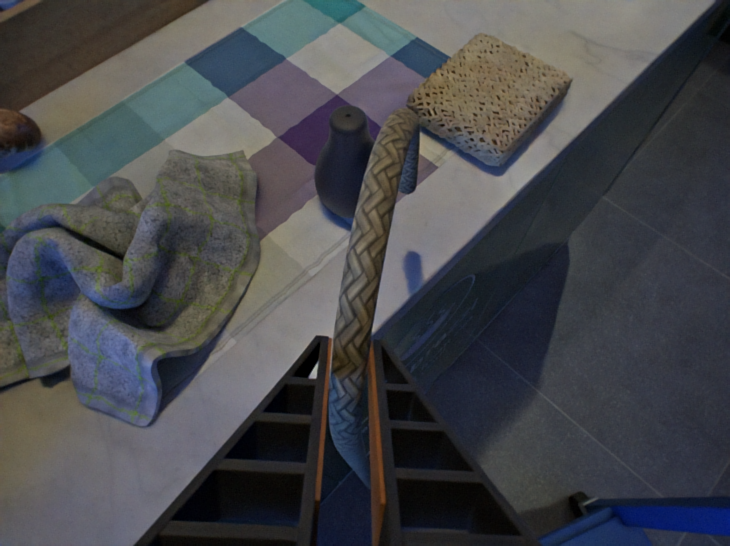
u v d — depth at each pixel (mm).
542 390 1087
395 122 152
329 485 801
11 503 263
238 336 303
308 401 121
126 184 338
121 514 259
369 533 966
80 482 267
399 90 401
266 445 108
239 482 92
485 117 349
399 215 343
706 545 936
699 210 1299
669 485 988
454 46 426
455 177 358
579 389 1086
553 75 369
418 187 354
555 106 379
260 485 93
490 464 1018
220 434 277
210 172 324
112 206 328
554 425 1051
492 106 353
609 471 1004
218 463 91
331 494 1001
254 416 105
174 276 291
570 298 1190
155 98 406
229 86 409
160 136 385
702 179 1347
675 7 442
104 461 272
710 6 444
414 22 443
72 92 414
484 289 627
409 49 425
